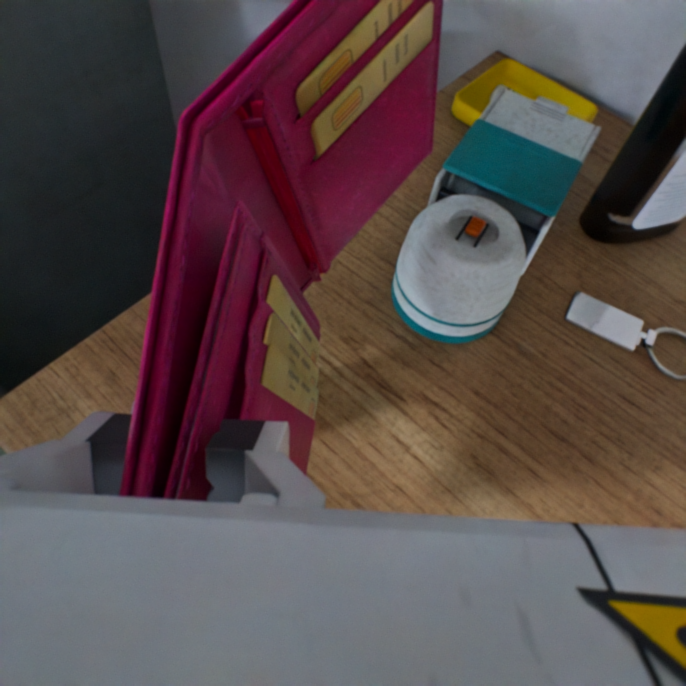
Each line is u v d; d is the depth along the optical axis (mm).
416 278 297
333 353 317
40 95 772
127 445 111
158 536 72
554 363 325
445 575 67
